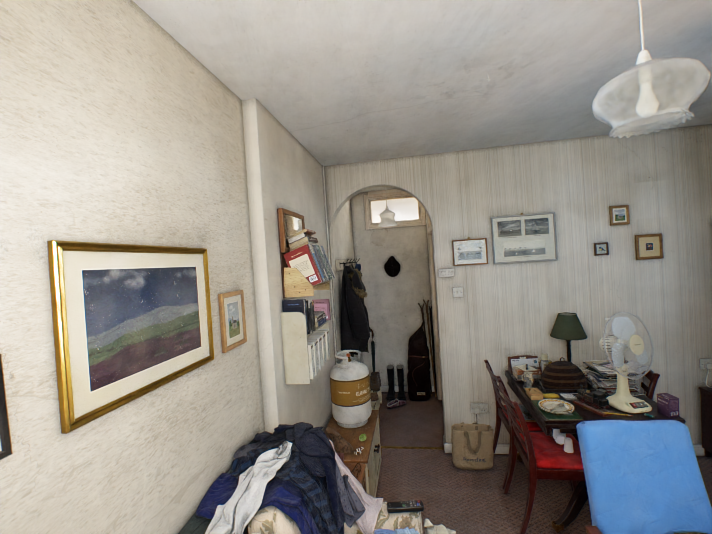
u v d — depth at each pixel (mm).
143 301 1057
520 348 2949
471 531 2163
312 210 2755
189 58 1386
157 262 1127
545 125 2504
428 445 3204
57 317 790
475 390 3020
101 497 880
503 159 2936
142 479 1017
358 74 1652
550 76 1782
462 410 3042
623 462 1629
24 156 753
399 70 1640
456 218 3013
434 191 3039
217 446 1406
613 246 2808
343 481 1559
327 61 1525
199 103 1438
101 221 941
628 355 2807
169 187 1225
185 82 1351
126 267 1001
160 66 1212
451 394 3055
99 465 883
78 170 881
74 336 831
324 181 3160
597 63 1676
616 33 1438
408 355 4260
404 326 4522
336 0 1165
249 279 1787
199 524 1185
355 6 1200
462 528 2193
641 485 1589
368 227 4558
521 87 1888
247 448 1576
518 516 2256
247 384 1691
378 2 1188
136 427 1010
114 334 945
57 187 824
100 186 944
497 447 2984
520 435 2398
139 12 1123
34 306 756
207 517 1195
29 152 764
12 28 739
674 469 1587
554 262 2887
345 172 3168
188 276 1280
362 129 2362
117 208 997
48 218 799
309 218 2658
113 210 982
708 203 2682
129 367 987
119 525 926
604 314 2831
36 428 741
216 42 1340
